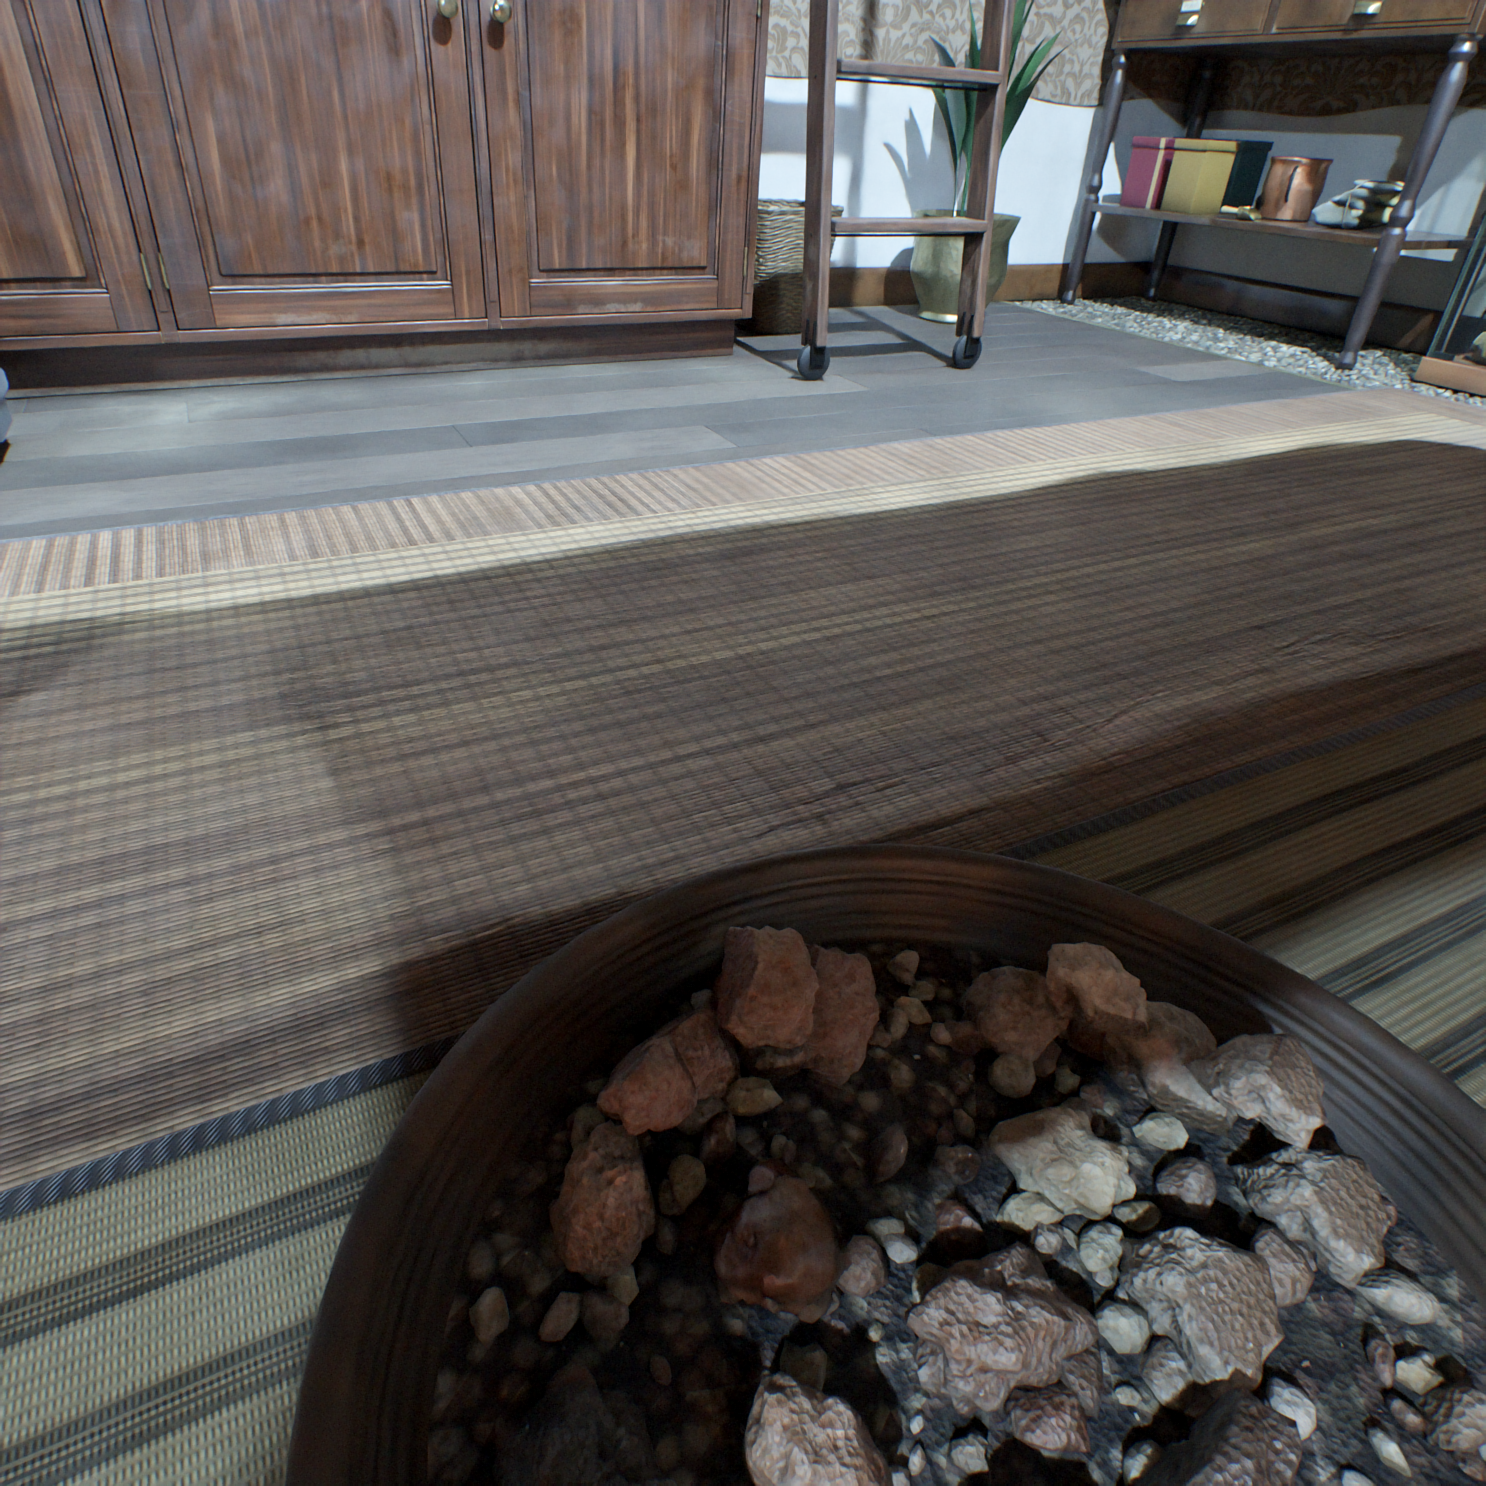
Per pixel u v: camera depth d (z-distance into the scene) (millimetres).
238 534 1065
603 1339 344
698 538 1115
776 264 2143
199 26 1352
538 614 928
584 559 1048
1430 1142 405
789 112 2316
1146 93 2746
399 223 1583
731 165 1779
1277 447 1570
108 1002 511
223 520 1098
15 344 1428
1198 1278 337
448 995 526
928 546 1126
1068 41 2554
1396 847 669
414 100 1510
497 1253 371
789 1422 298
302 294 1565
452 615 918
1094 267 2957
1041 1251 371
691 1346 345
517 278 1704
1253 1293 337
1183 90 2798
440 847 630
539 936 566
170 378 1581
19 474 1213
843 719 789
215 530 1071
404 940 559
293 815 652
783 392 1762
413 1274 350
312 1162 435
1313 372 2177
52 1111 456
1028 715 807
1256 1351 328
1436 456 1566
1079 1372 327
